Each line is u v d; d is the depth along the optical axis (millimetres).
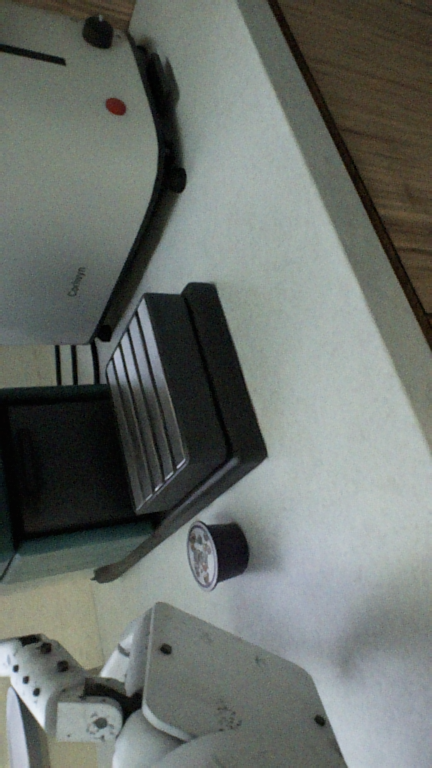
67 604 669
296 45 392
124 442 416
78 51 409
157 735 177
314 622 313
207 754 154
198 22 397
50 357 811
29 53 385
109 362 438
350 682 290
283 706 221
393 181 358
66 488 425
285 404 328
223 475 353
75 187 392
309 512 313
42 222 408
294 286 316
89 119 383
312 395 306
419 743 252
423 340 274
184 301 378
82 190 395
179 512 410
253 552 365
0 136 356
